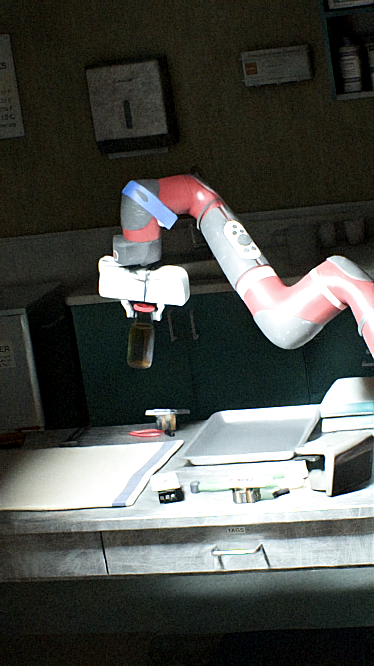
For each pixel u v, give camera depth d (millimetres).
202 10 5986
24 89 6230
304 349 5553
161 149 6074
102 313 5703
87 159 6235
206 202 3559
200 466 3672
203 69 6039
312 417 3907
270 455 3616
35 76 6207
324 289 3345
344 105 5941
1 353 5866
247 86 6014
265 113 6022
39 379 5882
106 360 5741
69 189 6282
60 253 6345
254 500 3364
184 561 3413
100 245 6296
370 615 4848
